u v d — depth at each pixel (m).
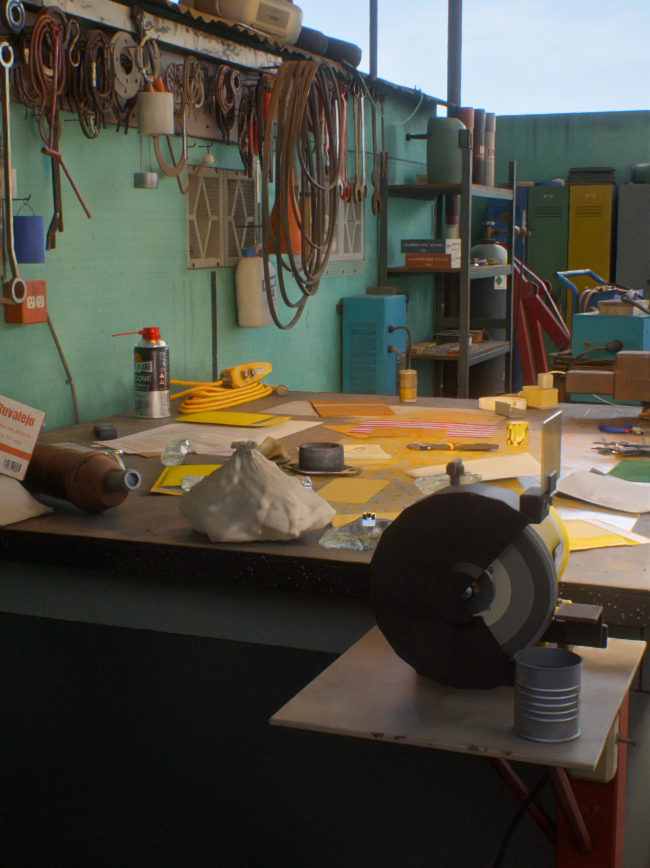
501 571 1.465
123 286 3.558
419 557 1.476
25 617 2.293
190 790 2.217
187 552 2.002
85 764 2.291
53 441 3.034
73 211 3.299
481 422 3.309
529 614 1.460
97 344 3.445
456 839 2.047
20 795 2.354
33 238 2.959
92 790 2.293
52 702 2.298
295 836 2.154
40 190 3.154
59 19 2.954
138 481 2.151
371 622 2.046
